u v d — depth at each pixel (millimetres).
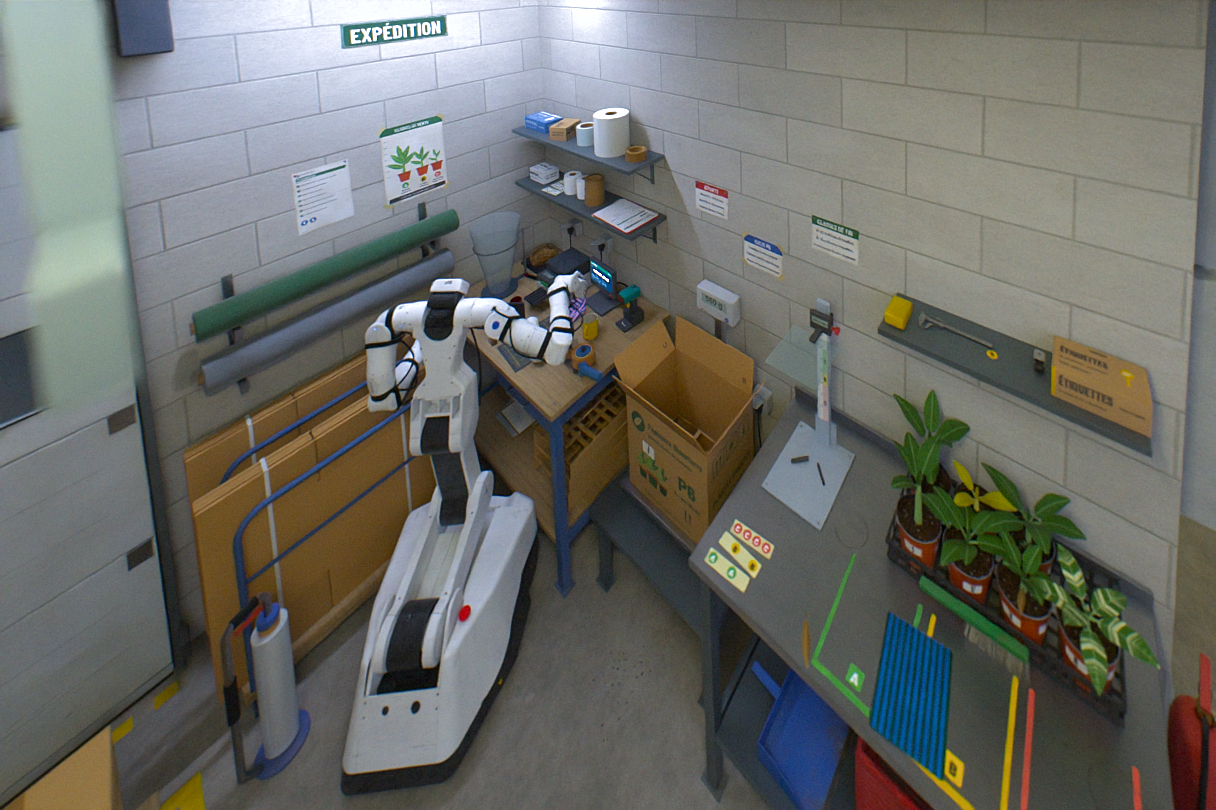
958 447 1722
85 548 1698
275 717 1650
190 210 1937
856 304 1921
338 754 1678
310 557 1910
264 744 1650
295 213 2198
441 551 1923
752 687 1666
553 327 1948
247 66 2058
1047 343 1526
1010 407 1607
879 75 1787
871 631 1355
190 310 1945
